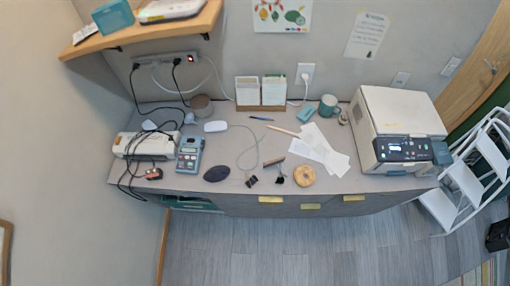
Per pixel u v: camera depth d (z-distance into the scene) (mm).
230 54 750
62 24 458
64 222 515
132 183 760
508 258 799
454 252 1069
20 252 290
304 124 885
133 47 700
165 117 944
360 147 765
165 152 768
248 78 814
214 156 817
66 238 509
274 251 1271
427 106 686
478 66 983
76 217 580
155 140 789
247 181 726
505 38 608
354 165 767
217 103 974
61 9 430
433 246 1143
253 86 830
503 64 703
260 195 743
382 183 716
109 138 812
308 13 580
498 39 687
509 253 823
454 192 1329
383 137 639
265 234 1337
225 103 972
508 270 718
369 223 1321
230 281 1170
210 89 931
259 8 577
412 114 664
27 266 299
